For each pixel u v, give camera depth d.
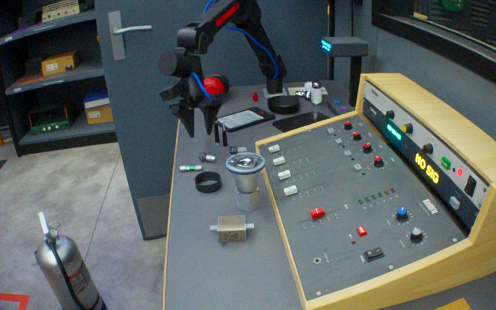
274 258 0.638
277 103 1.263
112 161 2.572
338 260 0.560
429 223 0.558
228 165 0.718
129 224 1.941
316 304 0.499
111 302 1.465
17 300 1.419
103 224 1.944
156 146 1.586
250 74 1.527
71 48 2.930
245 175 0.708
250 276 0.604
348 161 0.771
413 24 0.859
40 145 2.748
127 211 2.045
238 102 1.304
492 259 0.519
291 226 0.659
